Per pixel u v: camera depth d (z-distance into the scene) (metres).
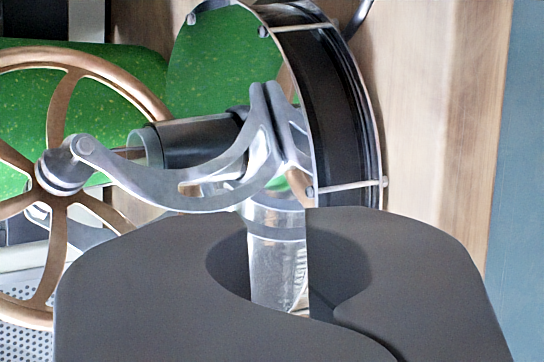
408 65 0.420
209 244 0.249
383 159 0.440
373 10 0.433
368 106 0.436
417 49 0.415
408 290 0.221
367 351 0.201
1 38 0.550
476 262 0.433
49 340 0.660
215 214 0.286
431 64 0.410
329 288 0.261
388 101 0.433
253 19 0.446
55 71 0.543
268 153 0.447
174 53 0.503
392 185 0.437
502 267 0.459
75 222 0.466
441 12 0.402
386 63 0.431
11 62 0.448
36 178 0.430
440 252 0.237
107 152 0.416
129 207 0.635
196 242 0.251
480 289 0.220
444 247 0.239
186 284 0.228
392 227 0.256
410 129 0.424
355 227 0.258
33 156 0.534
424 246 0.240
